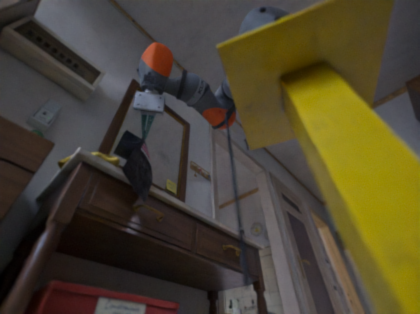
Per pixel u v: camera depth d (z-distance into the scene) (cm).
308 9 40.1
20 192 49.8
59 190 62.2
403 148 28.1
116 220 59.5
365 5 39.4
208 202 152.8
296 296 177.4
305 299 185.7
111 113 125.2
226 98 100.3
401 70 243.1
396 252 21.6
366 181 27.1
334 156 31.1
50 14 127.8
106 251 71.6
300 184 382.4
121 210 61.8
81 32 140.8
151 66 82.7
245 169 369.7
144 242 65.9
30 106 91.9
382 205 24.7
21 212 72.1
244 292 321.0
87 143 103.7
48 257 45.0
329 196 33.3
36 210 75.5
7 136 53.4
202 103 98.2
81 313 47.0
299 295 179.9
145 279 92.2
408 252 21.2
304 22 41.4
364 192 26.4
